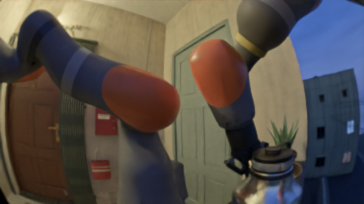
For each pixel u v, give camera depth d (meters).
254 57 0.300
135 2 1.453
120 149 0.315
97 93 0.232
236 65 0.234
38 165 0.603
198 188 1.132
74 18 1.042
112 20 1.421
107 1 1.296
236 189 0.158
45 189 0.532
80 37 1.120
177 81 1.608
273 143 0.648
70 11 0.985
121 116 0.259
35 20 0.100
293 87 0.589
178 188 0.353
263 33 0.210
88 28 1.190
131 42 1.591
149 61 1.740
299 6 0.152
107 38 1.367
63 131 0.860
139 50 1.659
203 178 1.094
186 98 1.432
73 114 0.973
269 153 0.145
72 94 0.225
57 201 0.566
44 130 0.811
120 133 0.345
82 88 0.222
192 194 1.176
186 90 1.451
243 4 0.207
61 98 0.900
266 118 0.714
